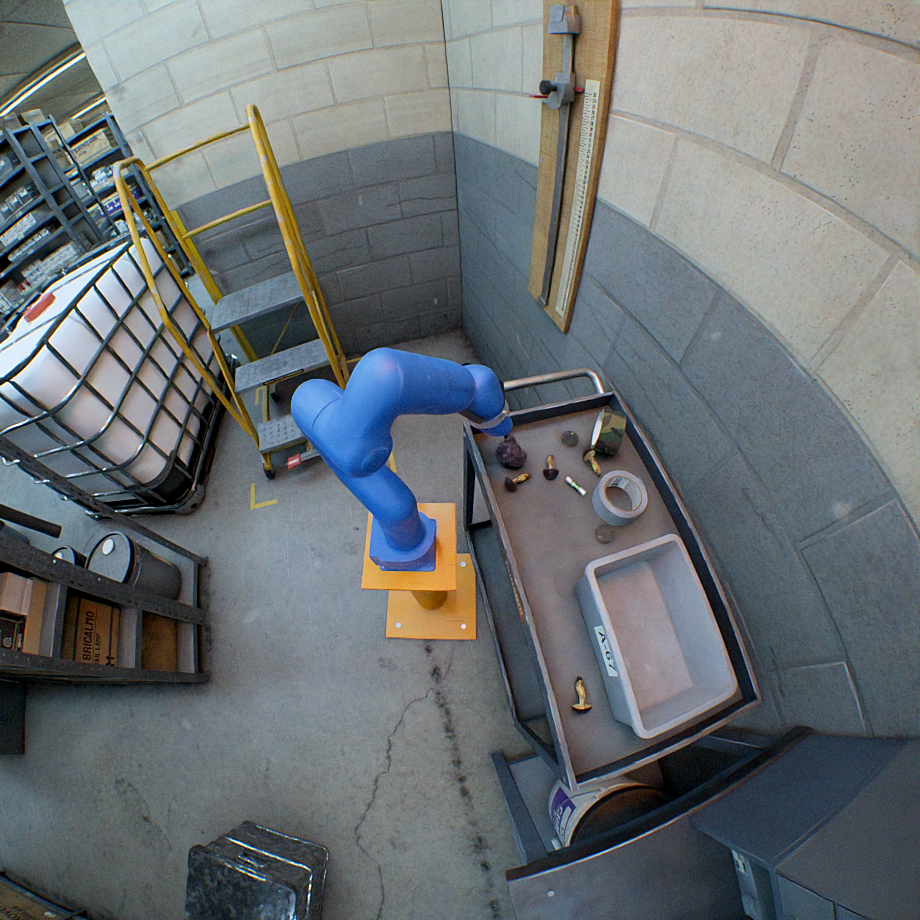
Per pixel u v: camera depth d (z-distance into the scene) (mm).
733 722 521
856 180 157
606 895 270
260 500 1775
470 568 1450
